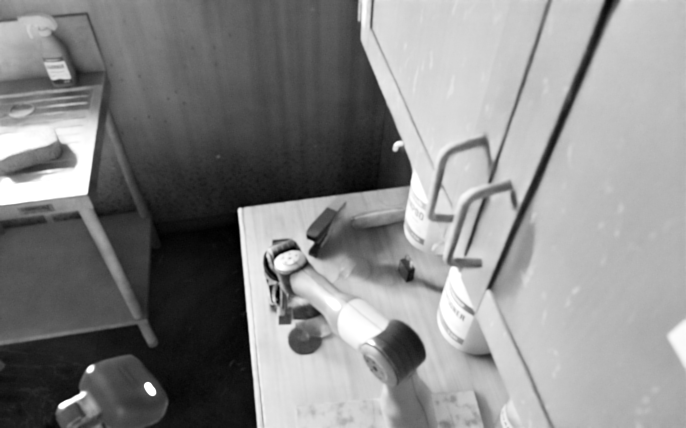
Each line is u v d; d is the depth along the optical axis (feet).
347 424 3.325
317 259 4.207
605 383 1.281
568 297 1.396
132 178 6.812
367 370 3.606
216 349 6.856
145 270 6.783
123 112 6.346
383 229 4.432
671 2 0.930
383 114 7.148
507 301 1.761
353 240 4.345
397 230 4.428
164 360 6.742
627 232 1.133
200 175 7.322
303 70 6.395
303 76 6.457
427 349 3.720
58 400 6.365
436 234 4.069
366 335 2.112
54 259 6.859
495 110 1.620
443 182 2.207
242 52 6.064
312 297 2.347
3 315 6.303
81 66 5.730
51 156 4.836
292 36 6.037
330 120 7.044
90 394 1.868
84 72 5.789
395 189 4.745
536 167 1.431
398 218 4.421
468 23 1.772
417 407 2.174
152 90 6.202
